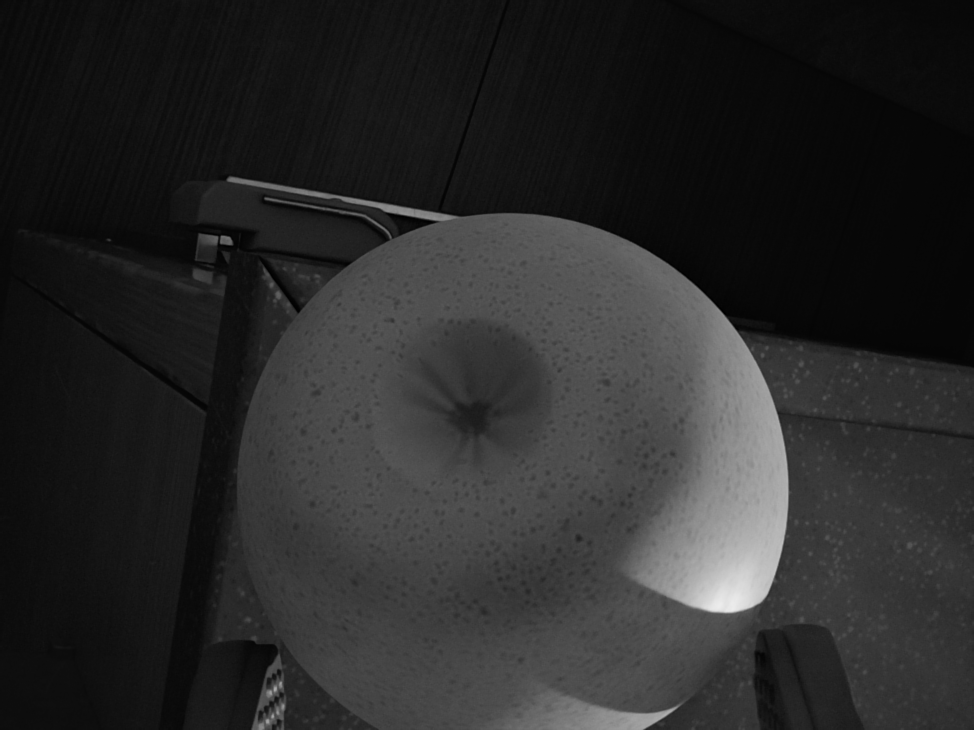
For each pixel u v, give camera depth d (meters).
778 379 0.394
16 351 1.015
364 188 1.315
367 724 0.379
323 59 1.291
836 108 1.479
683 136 1.422
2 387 1.079
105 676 0.535
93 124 1.228
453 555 0.200
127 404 0.568
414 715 0.212
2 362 1.106
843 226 1.495
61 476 0.717
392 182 1.324
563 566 0.197
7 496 0.944
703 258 1.442
